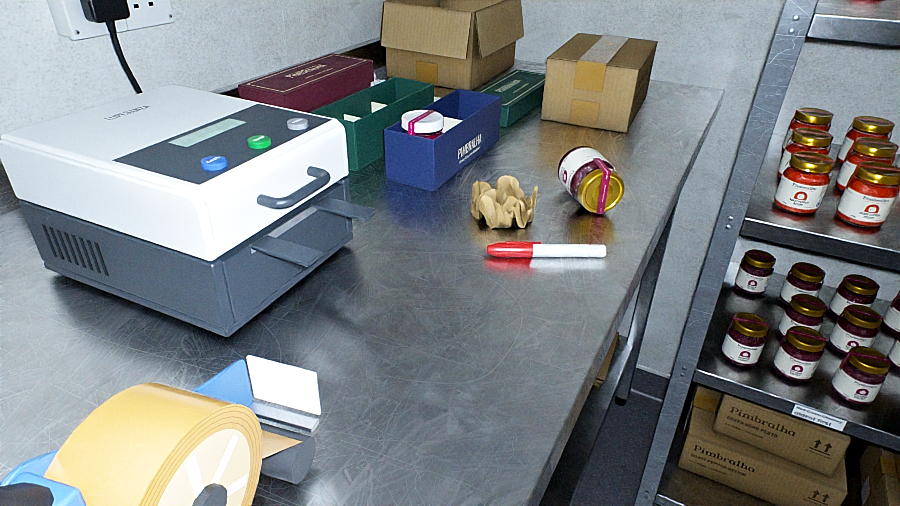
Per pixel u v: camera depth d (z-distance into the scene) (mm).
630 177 868
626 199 806
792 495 1254
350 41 1251
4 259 643
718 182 1368
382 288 615
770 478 1259
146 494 265
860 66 1152
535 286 626
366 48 1270
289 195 523
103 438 282
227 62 982
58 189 537
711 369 1109
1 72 704
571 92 1026
